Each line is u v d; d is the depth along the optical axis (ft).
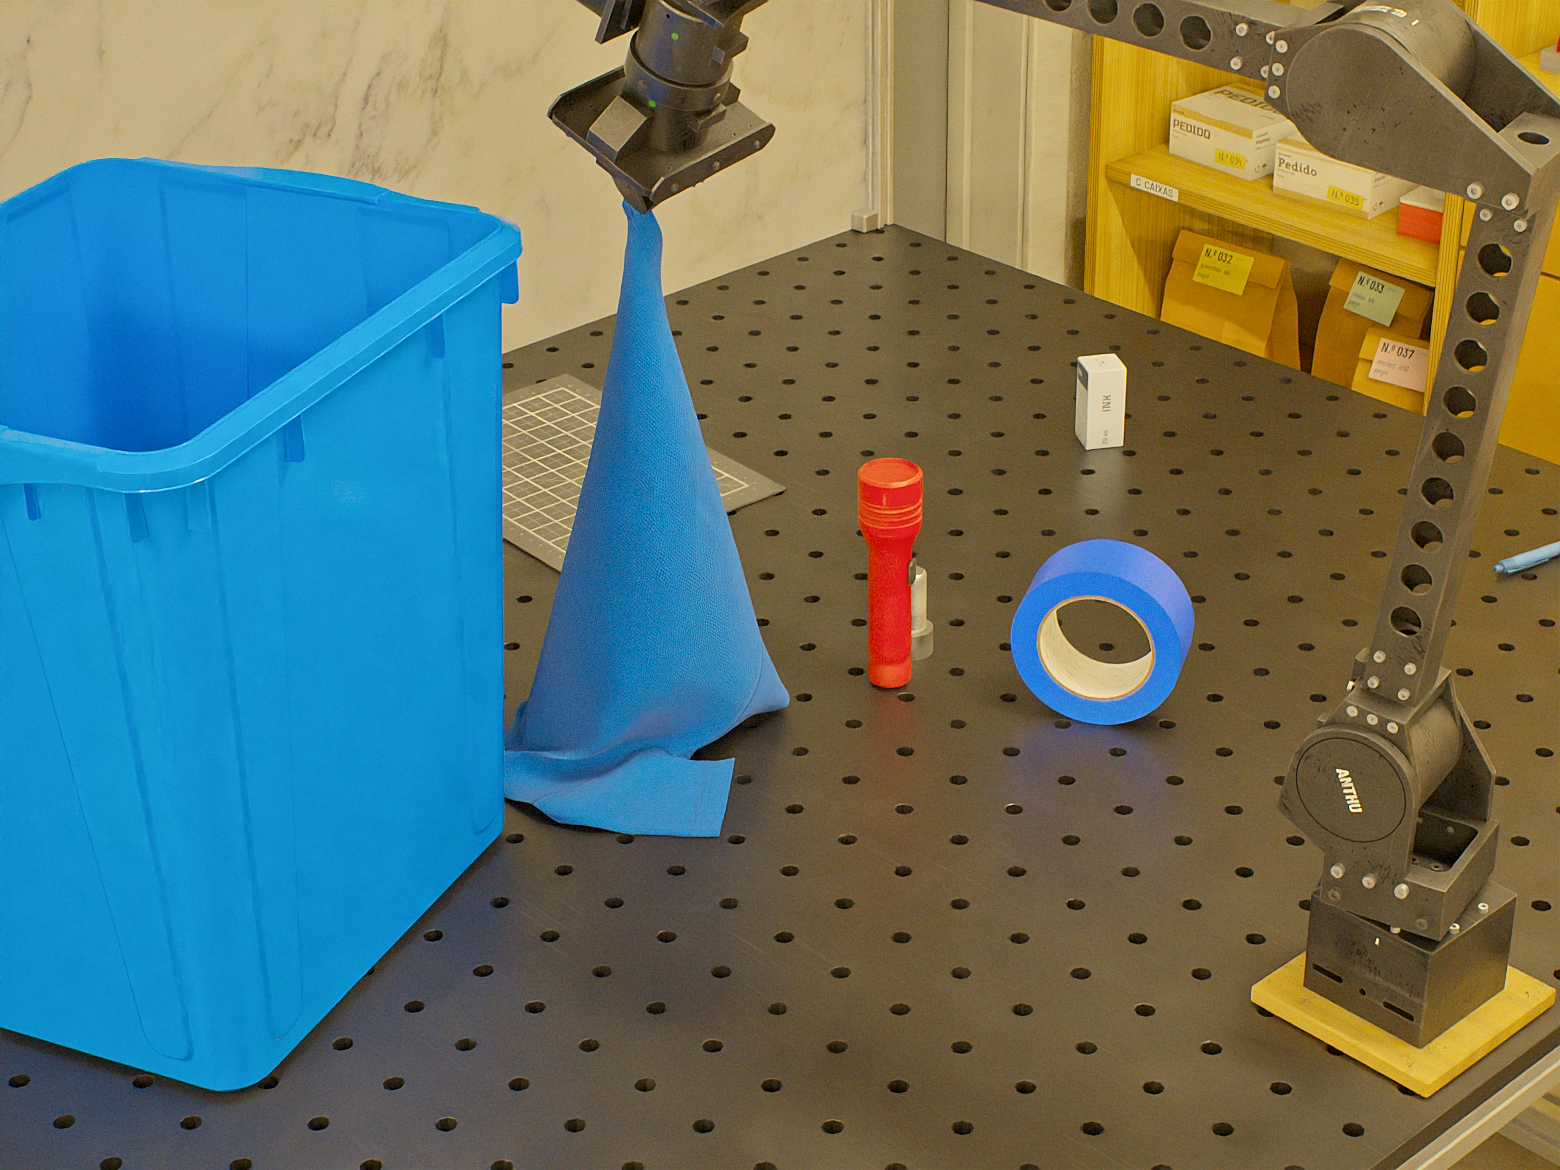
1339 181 9.939
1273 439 7.582
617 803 5.981
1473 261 4.591
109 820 4.889
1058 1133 5.040
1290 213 9.976
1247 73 4.680
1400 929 5.140
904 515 6.202
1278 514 7.222
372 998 5.427
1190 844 5.884
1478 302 4.724
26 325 5.579
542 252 8.145
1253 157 10.239
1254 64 4.666
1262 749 6.183
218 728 4.764
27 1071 5.242
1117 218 10.624
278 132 7.369
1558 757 6.135
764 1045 5.279
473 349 5.282
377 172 7.636
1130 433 7.629
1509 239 4.540
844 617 6.742
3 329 5.517
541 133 7.988
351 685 5.154
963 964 5.496
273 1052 5.191
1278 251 11.353
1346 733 5.006
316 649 5.005
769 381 7.969
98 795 4.869
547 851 5.870
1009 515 7.206
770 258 8.800
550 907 5.689
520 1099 5.149
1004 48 10.430
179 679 4.678
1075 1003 5.380
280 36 7.270
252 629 4.769
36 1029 5.288
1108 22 4.852
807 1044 5.280
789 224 8.813
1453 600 4.967
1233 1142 5.011
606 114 5.395
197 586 4.609
